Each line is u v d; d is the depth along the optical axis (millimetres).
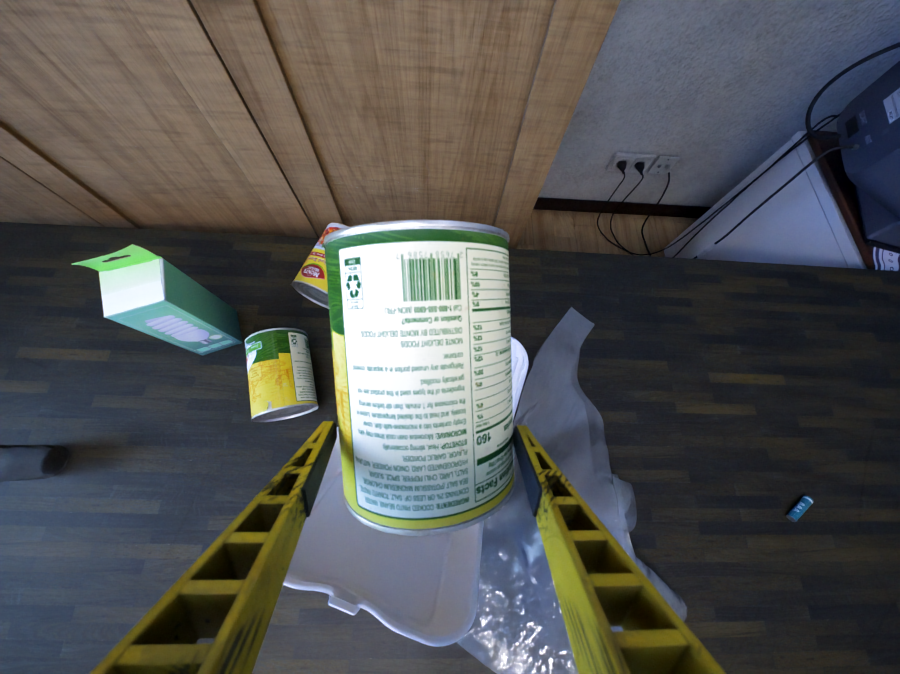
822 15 806
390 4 336
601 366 494
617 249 1432
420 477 106
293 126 460
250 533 81
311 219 652
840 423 488
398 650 368
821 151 830
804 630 398
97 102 435
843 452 473
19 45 370
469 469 110
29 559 374
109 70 397
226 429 433
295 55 381
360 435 111
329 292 120
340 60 386
